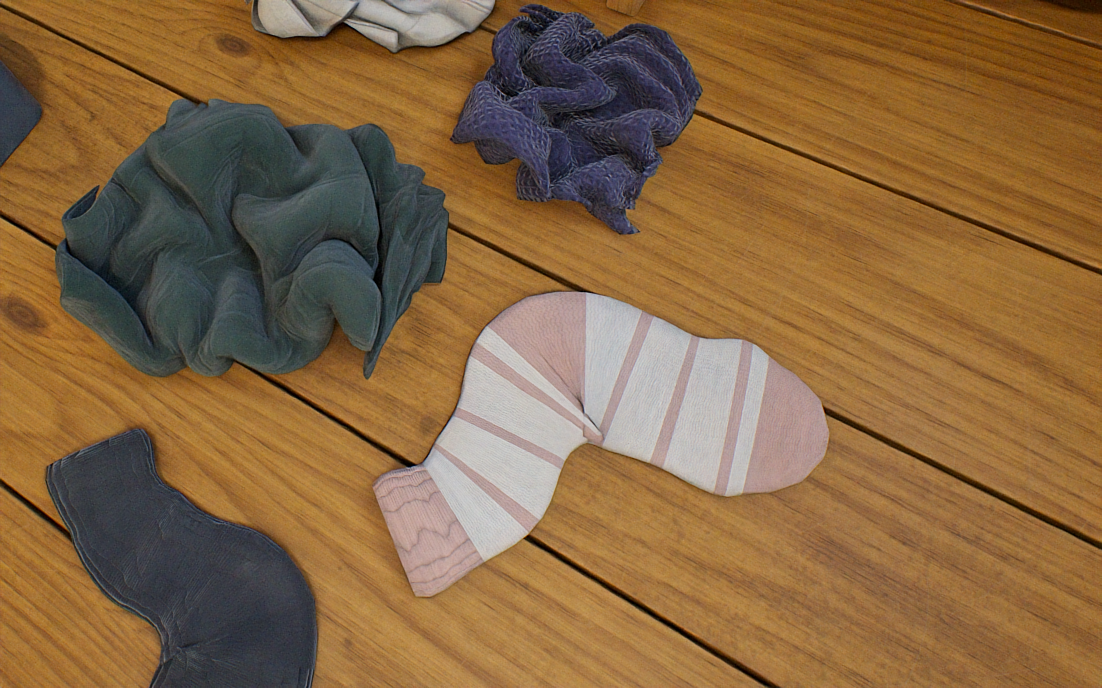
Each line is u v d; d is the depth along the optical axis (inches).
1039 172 22.26
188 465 23.41
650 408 21.38
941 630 18.92
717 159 23.97
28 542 23.39
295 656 20.45
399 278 22.57
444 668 20.42
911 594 19.28
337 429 23.05
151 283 24.00
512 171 24.96
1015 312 21.10
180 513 22.41
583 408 21.37
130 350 23.00
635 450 21.11
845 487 20.32
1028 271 21.40
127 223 24.22
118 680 21.63
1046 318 20.92
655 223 23.60
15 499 23.94
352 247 23.60
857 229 22.55
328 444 22.94
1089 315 20.78
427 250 23.28
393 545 21.68
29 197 27.68
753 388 20.91
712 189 23.67
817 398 20.76
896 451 20.41
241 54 28.31
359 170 23.72
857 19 24.81
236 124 23.85
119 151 27.72
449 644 20.60
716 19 25.63
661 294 22.84
